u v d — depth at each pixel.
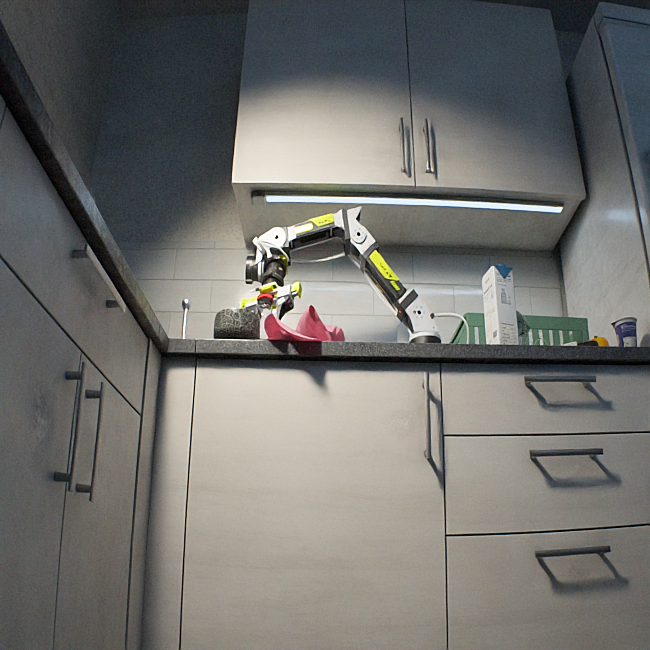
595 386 1.340
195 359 1.363
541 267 2.091
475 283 2.072
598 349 1.347
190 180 2.210
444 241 2.077
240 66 2.377
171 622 1.189
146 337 1.256
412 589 1.210
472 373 1.351
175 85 2.352
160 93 2.340
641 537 1.231
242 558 1.230
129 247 2.118
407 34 1.972
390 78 1.911
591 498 1.261
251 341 1.355
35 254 0.742
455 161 1.813
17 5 1.561
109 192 2.200
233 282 2.074
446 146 1.830
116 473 1.066
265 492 1.272
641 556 1.218
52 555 0.786
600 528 1.256
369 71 1.920
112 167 2.234
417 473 1.284
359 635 1.183
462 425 1.315
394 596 1.206
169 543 1.239
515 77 1.921
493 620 1.187
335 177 1.793
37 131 0.699
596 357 1.341
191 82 2.355
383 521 1.253
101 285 0.989
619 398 1.330
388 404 1.330
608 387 1.338
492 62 1.939
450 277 2.078
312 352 1.347
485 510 1.258
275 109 1.872
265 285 1.610
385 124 1.853
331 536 1.244
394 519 1.254
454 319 2.031
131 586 1.123
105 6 2.258
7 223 0.665
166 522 1.252
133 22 2.470
